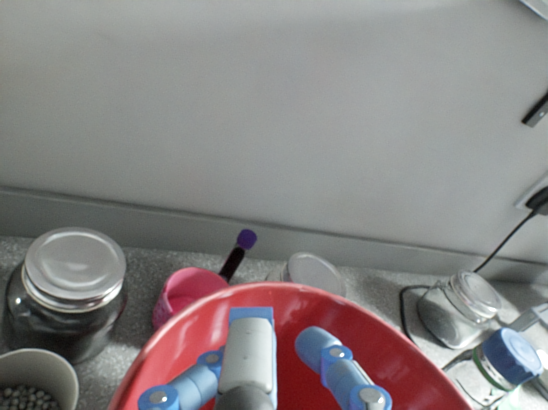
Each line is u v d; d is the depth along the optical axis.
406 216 0.603
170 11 0.315
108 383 0.346
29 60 0.310
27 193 0.382
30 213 0.395
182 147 0.405
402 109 0.453
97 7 0.298
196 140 0.404
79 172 0.391
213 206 0.474
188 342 0.275
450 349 0.597
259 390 0.116
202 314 0.271
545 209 0.643
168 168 0.418
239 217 0.500
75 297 0.289
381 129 0.466
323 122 0.434
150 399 0.171
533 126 0.526
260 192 0.480
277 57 0.367
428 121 0.478
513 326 0.645
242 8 0.328
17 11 0.286
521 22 0.417
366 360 0.342
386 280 0.656
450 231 0.670
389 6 0.363
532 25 0.424
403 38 0.390
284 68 0.377
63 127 0.355
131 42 0.322
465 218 0.655
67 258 0.311
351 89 0.415
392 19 0.373
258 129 0.416
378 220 0.589
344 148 0.470
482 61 0.438
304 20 0.350
